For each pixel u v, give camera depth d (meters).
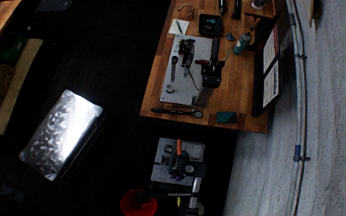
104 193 1.809
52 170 1.536
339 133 0.432
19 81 1.924
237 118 1.189
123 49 2.274
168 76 1.251
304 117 0.786
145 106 1.205
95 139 1.953
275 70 0.915
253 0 1.015
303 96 0.830
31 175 1.833
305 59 0.830
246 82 1.260
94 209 1.757
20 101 2.073
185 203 0.895
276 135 1.169
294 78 0.982
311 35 0.718
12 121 2.001
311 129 0.680
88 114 1.686
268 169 1.155
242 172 1.574
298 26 0.949
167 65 1.287
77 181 1.836
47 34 2.349
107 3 2.501
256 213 1.134
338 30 0.426
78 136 1.628
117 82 2.149
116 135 1.982
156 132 1.997
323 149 0.532
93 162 1.897
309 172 0.633
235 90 1.242
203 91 0.955
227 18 1.416
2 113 1.816
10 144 1.923
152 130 2.002
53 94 2.102
